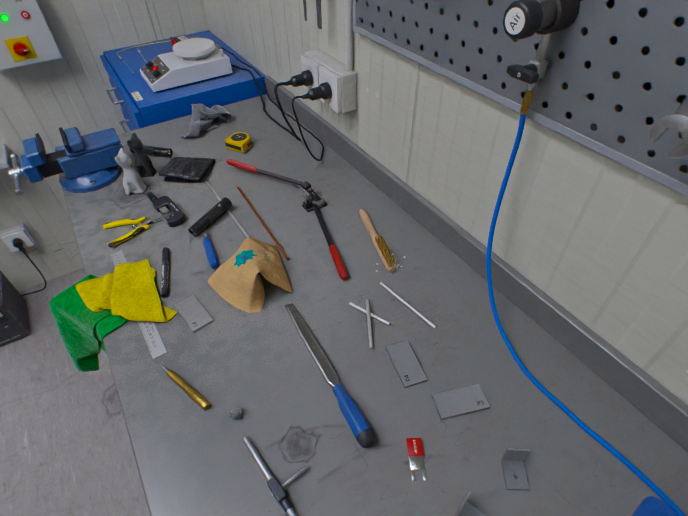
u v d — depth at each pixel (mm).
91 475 1465
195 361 738
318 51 1084
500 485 590
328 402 681
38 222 1920
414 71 825
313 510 573
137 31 1686
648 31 457
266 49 1387
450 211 897
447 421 655
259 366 729
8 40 1429
